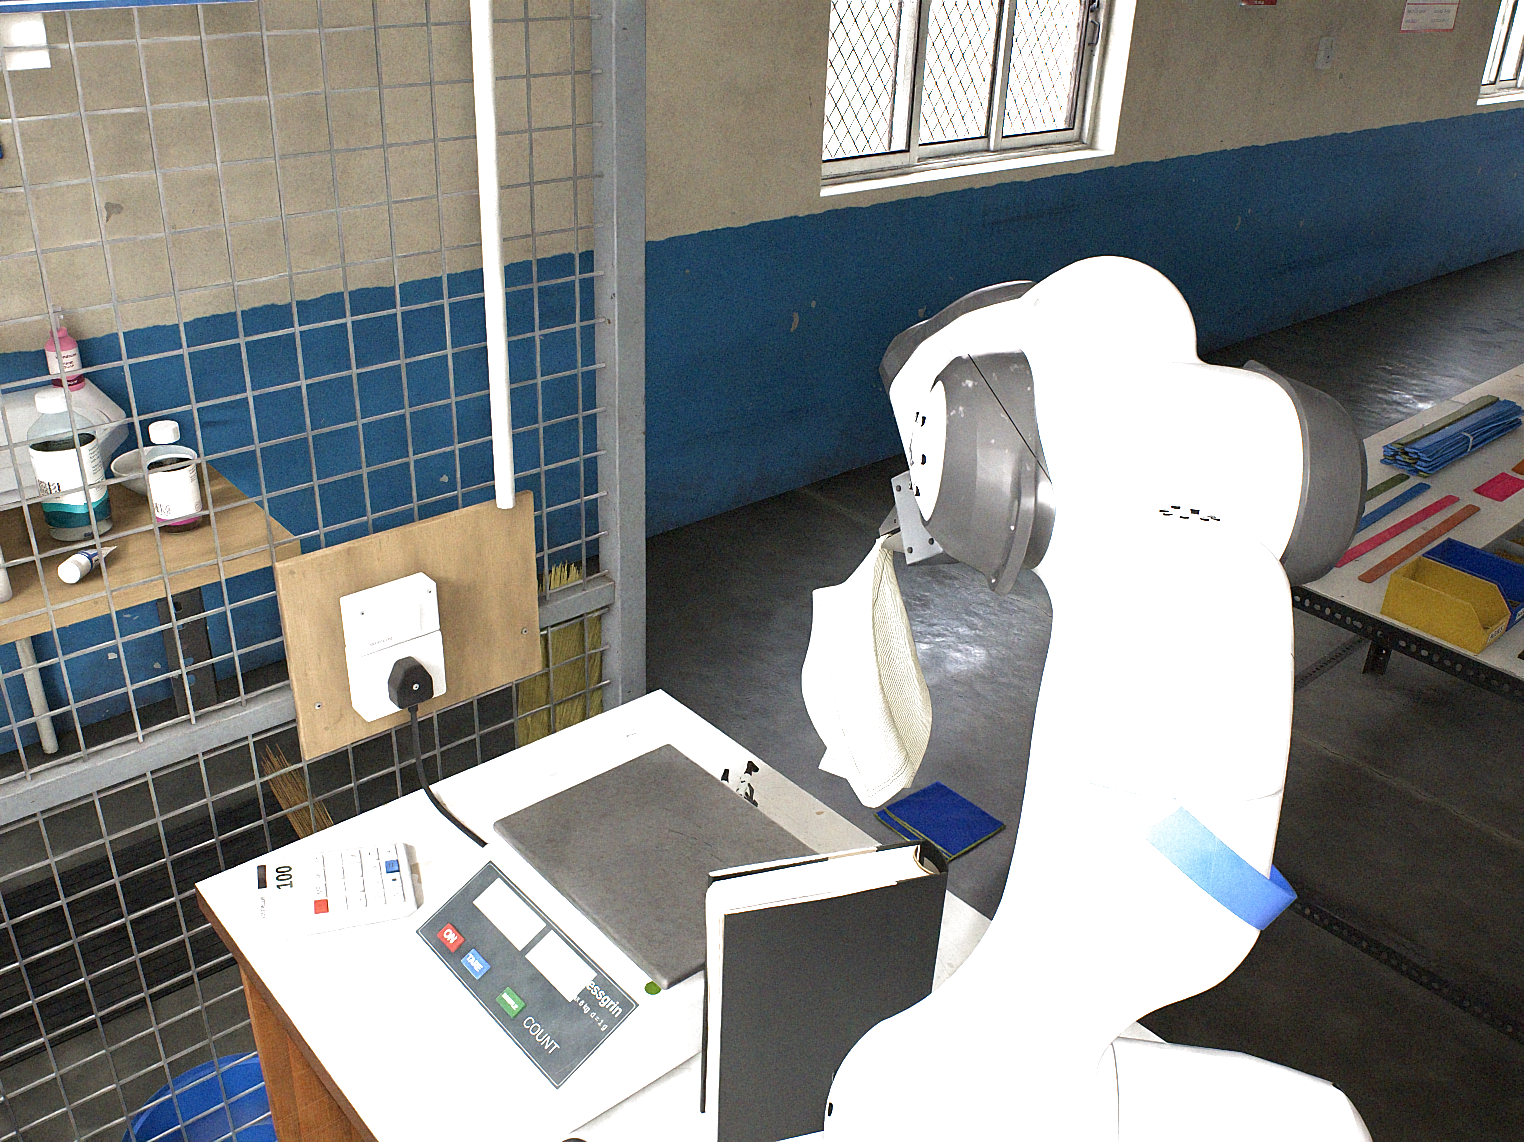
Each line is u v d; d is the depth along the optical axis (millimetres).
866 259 4161
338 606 1272
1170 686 527
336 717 1318
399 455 3302
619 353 1391
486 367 3376
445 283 1242
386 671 1301
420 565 1318
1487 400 2944
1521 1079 2235
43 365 2654
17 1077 2120
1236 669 526
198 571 1202
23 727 2906
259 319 2927
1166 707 528
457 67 3014
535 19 1203
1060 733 559
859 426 4442
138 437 1101
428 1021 1099
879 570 1298
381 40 2870
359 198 2977
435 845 1300
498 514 1359
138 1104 2088
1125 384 603
